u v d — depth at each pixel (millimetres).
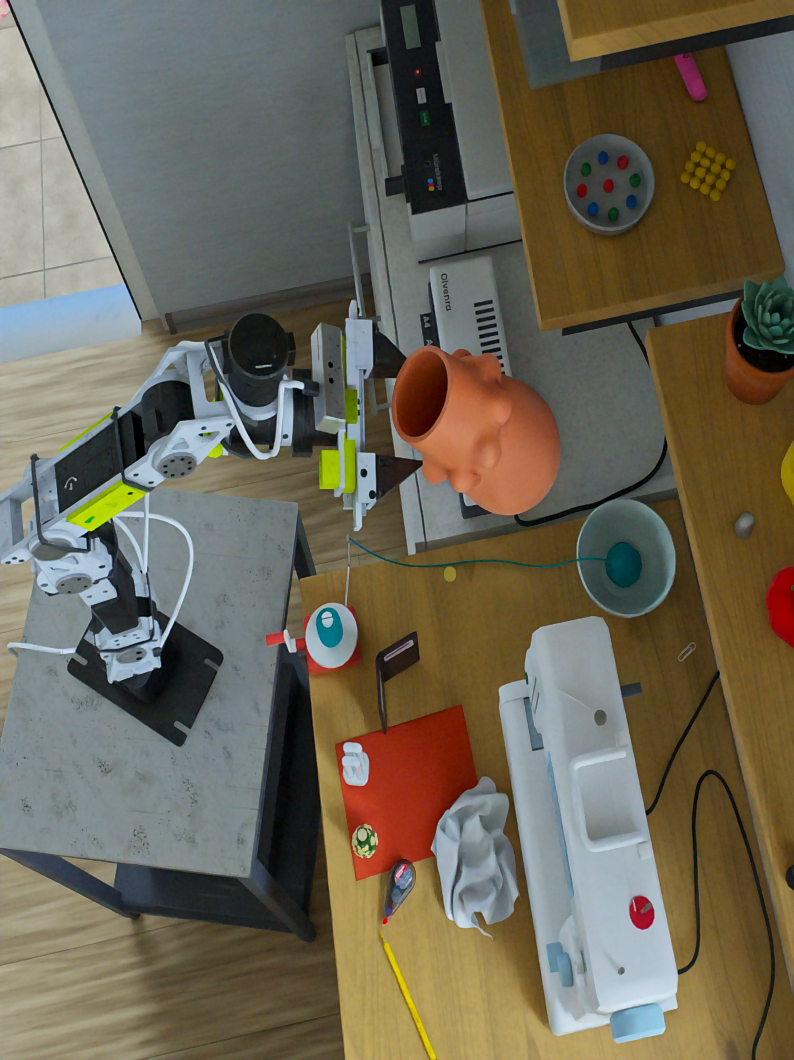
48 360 2651
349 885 1503
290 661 2226
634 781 1265
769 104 1246
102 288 2710
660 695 1570
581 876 1233
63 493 1157
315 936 2195
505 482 1203
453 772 1545
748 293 1063
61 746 1576
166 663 1573
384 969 1467
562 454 1720
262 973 2180
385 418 2564
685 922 1471
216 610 1632
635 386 1753
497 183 1722
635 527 1629
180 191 2290
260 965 2185
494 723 1566
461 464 1170
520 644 1602
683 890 1484
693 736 1549
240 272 2538
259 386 1058
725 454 1105
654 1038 1427
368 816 1530
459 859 1496
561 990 1378
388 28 1857
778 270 1254
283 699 2097
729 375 1109
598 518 1613
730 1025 1429
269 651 1608
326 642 1547
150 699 1572
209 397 2601
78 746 1575
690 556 1636
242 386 1064
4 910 2241
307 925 2075
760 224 1273
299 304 2661
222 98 2109
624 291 1252
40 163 2840
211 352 1048
